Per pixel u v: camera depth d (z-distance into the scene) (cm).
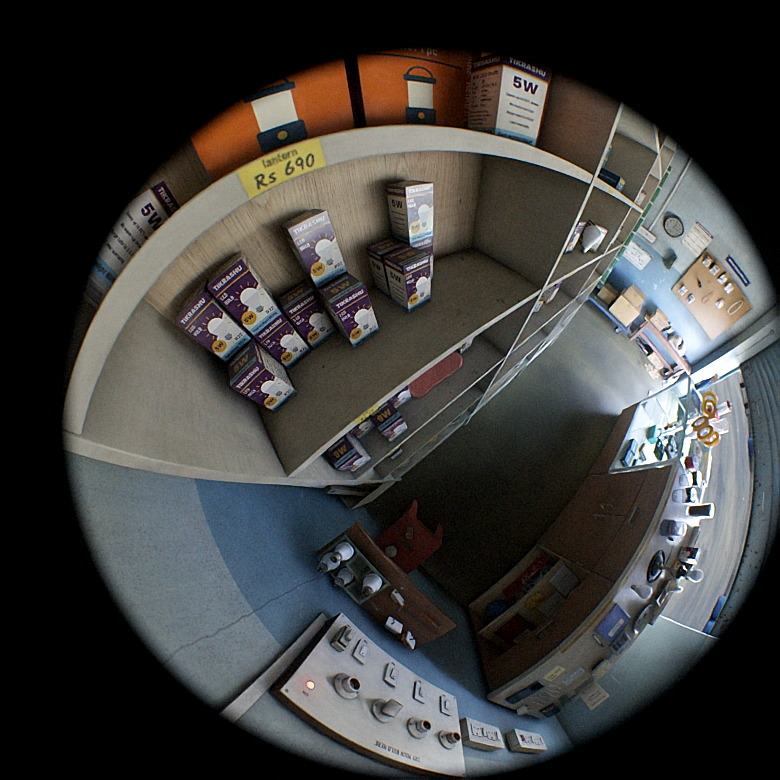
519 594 95.6
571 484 137.4
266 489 53.5
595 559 63.0
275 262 19.5
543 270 33.5
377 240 28.0
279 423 27.6
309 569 44.0
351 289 22.9
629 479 83.7
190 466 9.8
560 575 81.9
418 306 34.0
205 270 12.1
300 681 10.7
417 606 47.0
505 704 23.4
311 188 13.7
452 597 109.0
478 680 37.7
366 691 15.8
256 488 49.0
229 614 14.1
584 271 63.5
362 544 54.1
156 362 8.7
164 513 14.9
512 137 6.7
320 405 28.5
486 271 38.9
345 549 47.9
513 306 35.0
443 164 19.2
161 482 17.5
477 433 153.0
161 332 9.8
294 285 24.8
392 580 50.2
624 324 177.1
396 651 36.6
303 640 21.3
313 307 25.5
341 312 24.2
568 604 52.4
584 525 90.7
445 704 18.6
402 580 50.3
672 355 142.1
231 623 12.9
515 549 123.4
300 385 29.7
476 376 63.4
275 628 19.6
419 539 90.7
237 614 15.5
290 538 47.6
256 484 50.2
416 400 60.9
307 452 26.1
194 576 13.5
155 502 14.0
